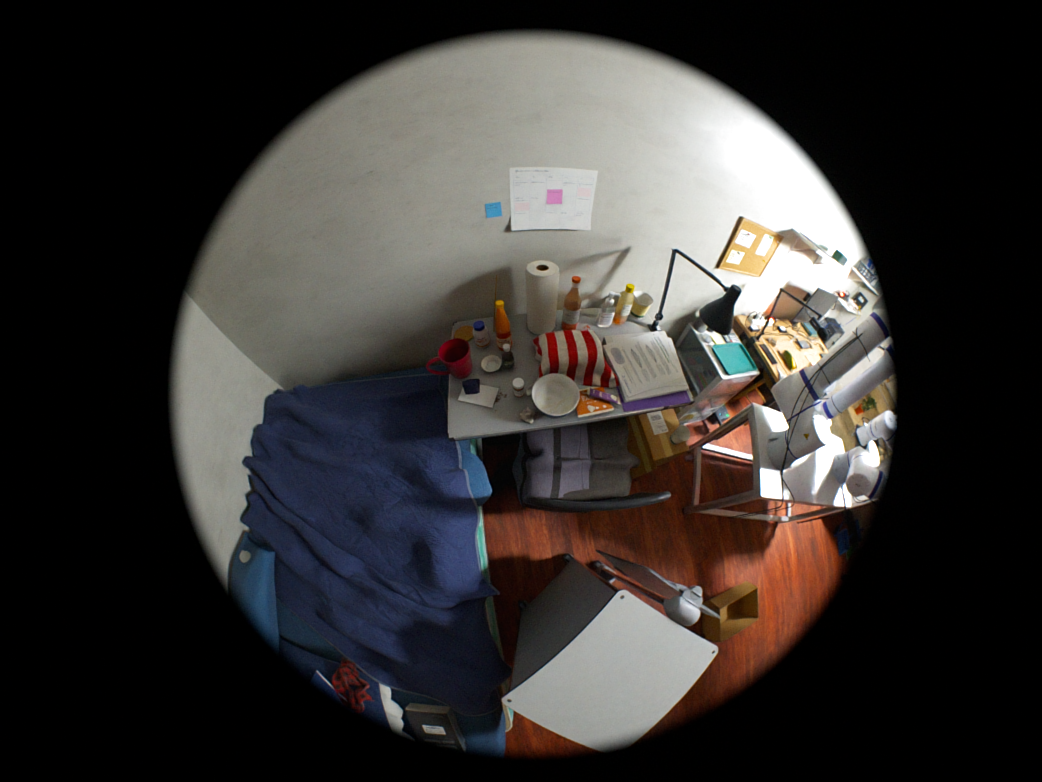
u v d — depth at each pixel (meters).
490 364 0.888
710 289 1.013
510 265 0.837
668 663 0.316
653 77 0.242
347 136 0.297
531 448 1.060
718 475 1.390
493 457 1.500
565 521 1.301
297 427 0.905
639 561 1.155
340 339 0.952
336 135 0.278
